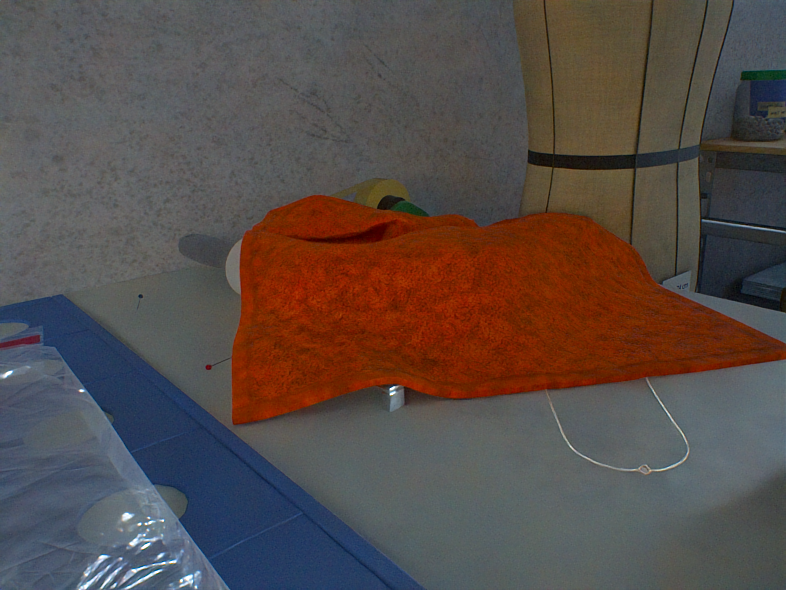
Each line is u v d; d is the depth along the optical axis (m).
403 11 0.755
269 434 0.341
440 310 0.430
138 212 0.616
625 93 0.642
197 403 0.377
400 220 0.557
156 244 0.634
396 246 0.472
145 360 0.437
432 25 0.785
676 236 0.722
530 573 0.241
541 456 0.314
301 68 0.689
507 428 0.340
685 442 0.322
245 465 0.310
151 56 0.593
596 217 0.678
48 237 0.572
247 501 0.283
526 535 0.261
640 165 0.673
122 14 0.571
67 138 0.565
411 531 0.266
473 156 0.876
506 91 0.889
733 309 0.495
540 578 0.239
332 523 0.265
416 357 0.401
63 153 0.565
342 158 0.746
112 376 0.407
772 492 0.283
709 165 1.196
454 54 0.817
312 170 0.725
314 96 0.706
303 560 0.247
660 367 0.392
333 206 0.593
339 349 0.392
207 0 0.613
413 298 0.440
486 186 0.905
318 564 0.245
